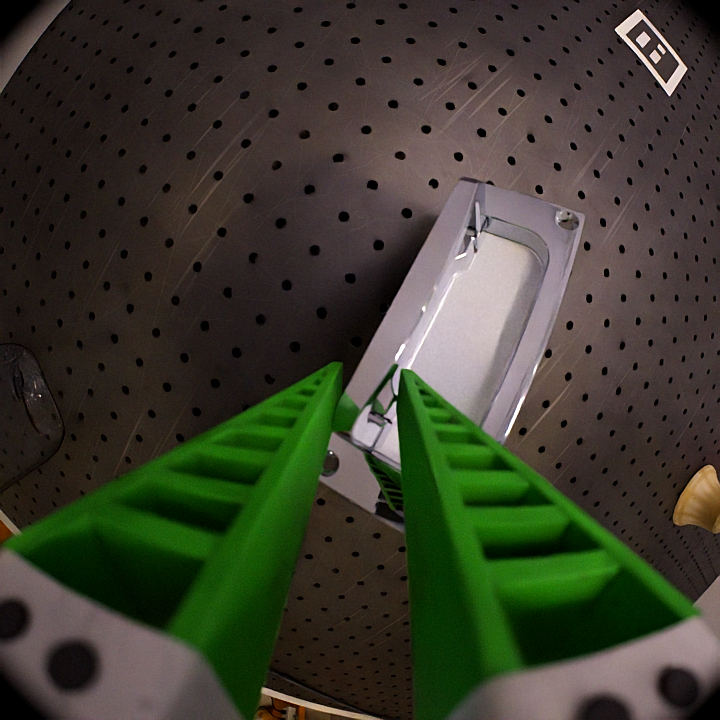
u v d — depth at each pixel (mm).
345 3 139
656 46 142
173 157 158
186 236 169
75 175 152
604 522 235
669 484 235
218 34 139
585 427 210
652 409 213
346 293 182
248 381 189
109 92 140
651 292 191
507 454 54
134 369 184
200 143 157
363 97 157
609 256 184
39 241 159
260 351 186
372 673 267
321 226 173
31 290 166
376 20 144
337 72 152
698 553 281
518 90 159
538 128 164
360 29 145
